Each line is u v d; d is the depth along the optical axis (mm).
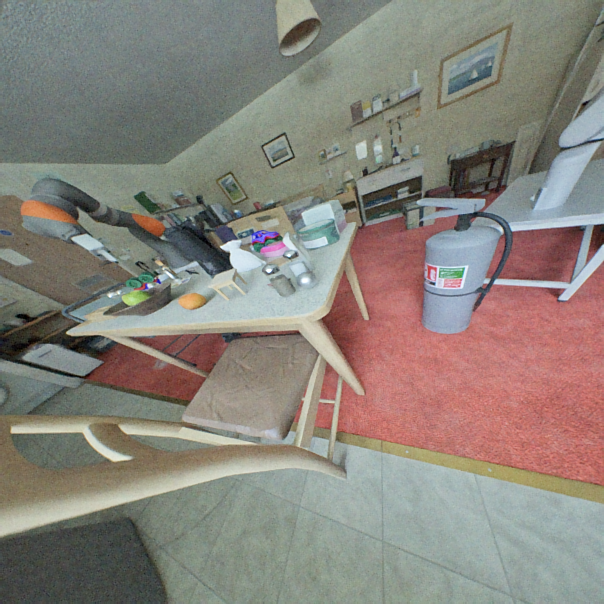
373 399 787
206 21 1350
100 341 2227
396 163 2666
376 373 881
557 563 390
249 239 2052
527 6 1681
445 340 909
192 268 1168
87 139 2049
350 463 634
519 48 1848
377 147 2595
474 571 411
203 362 1414
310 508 575
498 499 479
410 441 633
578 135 591
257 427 411
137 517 704
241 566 523
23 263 1970
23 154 1915
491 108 2176
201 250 625
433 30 1860
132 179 2926
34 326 1986
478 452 560
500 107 2157
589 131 575
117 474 147
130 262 2782
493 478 509
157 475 170
